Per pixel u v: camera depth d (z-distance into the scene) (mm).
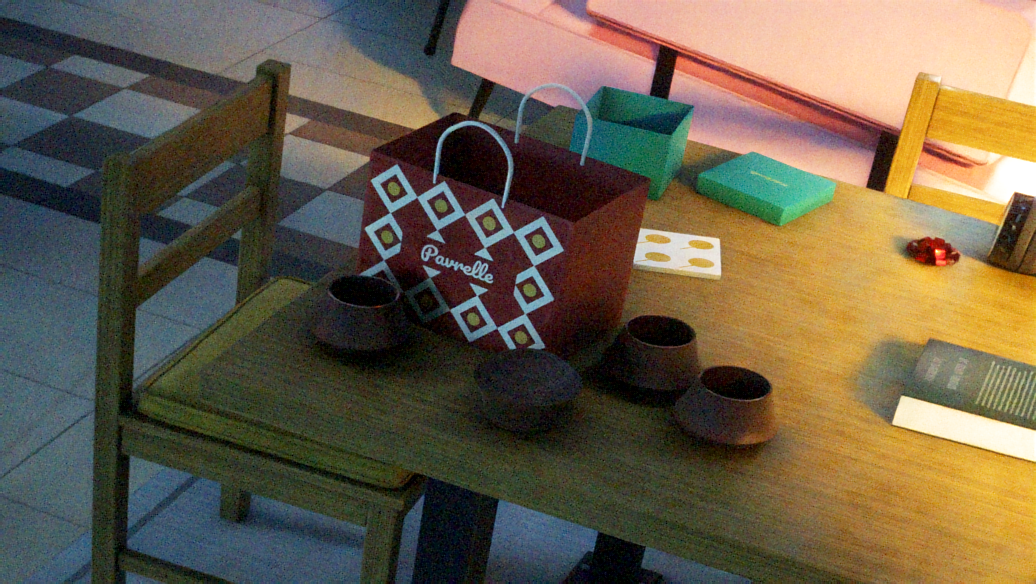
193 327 3398
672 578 2945
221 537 2863
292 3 4883
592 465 1884
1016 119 2807
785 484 1905
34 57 4351
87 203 3753
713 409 1914
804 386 2082
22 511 2849
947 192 2905
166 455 2386
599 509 1844
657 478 1881
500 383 1887
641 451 1919
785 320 2209
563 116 2639
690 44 3742
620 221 2018
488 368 1905
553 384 1892
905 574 1798
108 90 4245
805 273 2323
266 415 1931
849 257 2381
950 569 1816
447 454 1875
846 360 2147
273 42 4634
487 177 2140
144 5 4732
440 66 4646
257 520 2915
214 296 3506
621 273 2082
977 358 2114
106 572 2516
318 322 1983
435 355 2024
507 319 2012
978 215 2902
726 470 1912
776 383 2079
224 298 3505
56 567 2738
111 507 2452
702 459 1923
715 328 2168
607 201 2080
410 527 2960
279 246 3712
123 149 3991
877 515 1880
